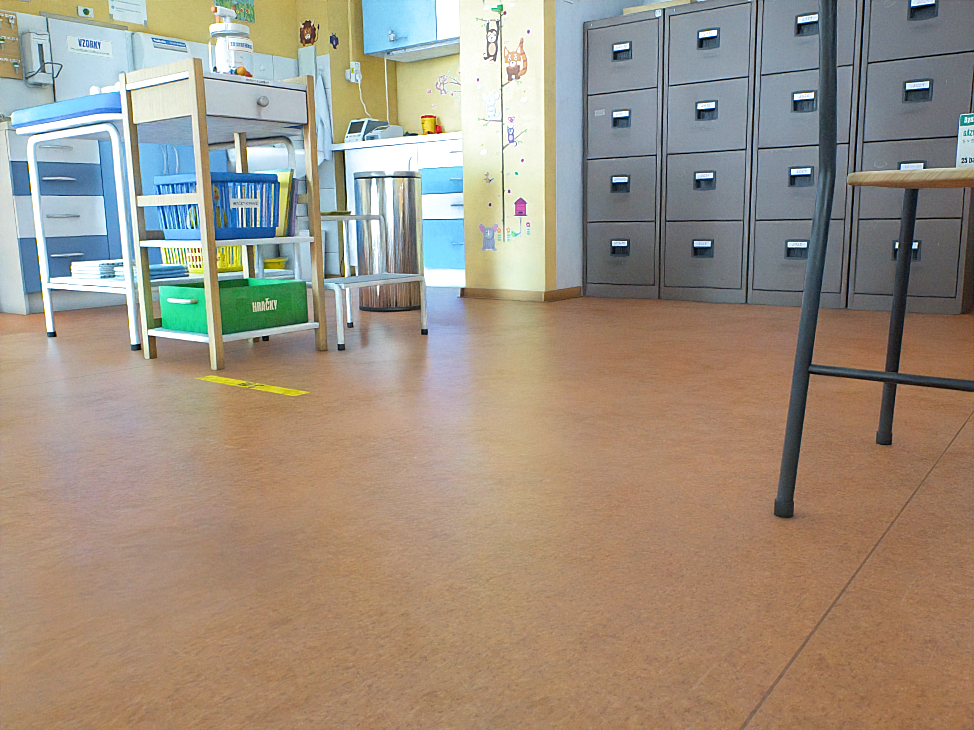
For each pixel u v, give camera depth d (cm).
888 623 82.2
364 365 232.1
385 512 116.1
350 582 94.0
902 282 136.5
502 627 83.0
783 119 343.6
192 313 238.9
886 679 72.4
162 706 70.5
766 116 347.6
